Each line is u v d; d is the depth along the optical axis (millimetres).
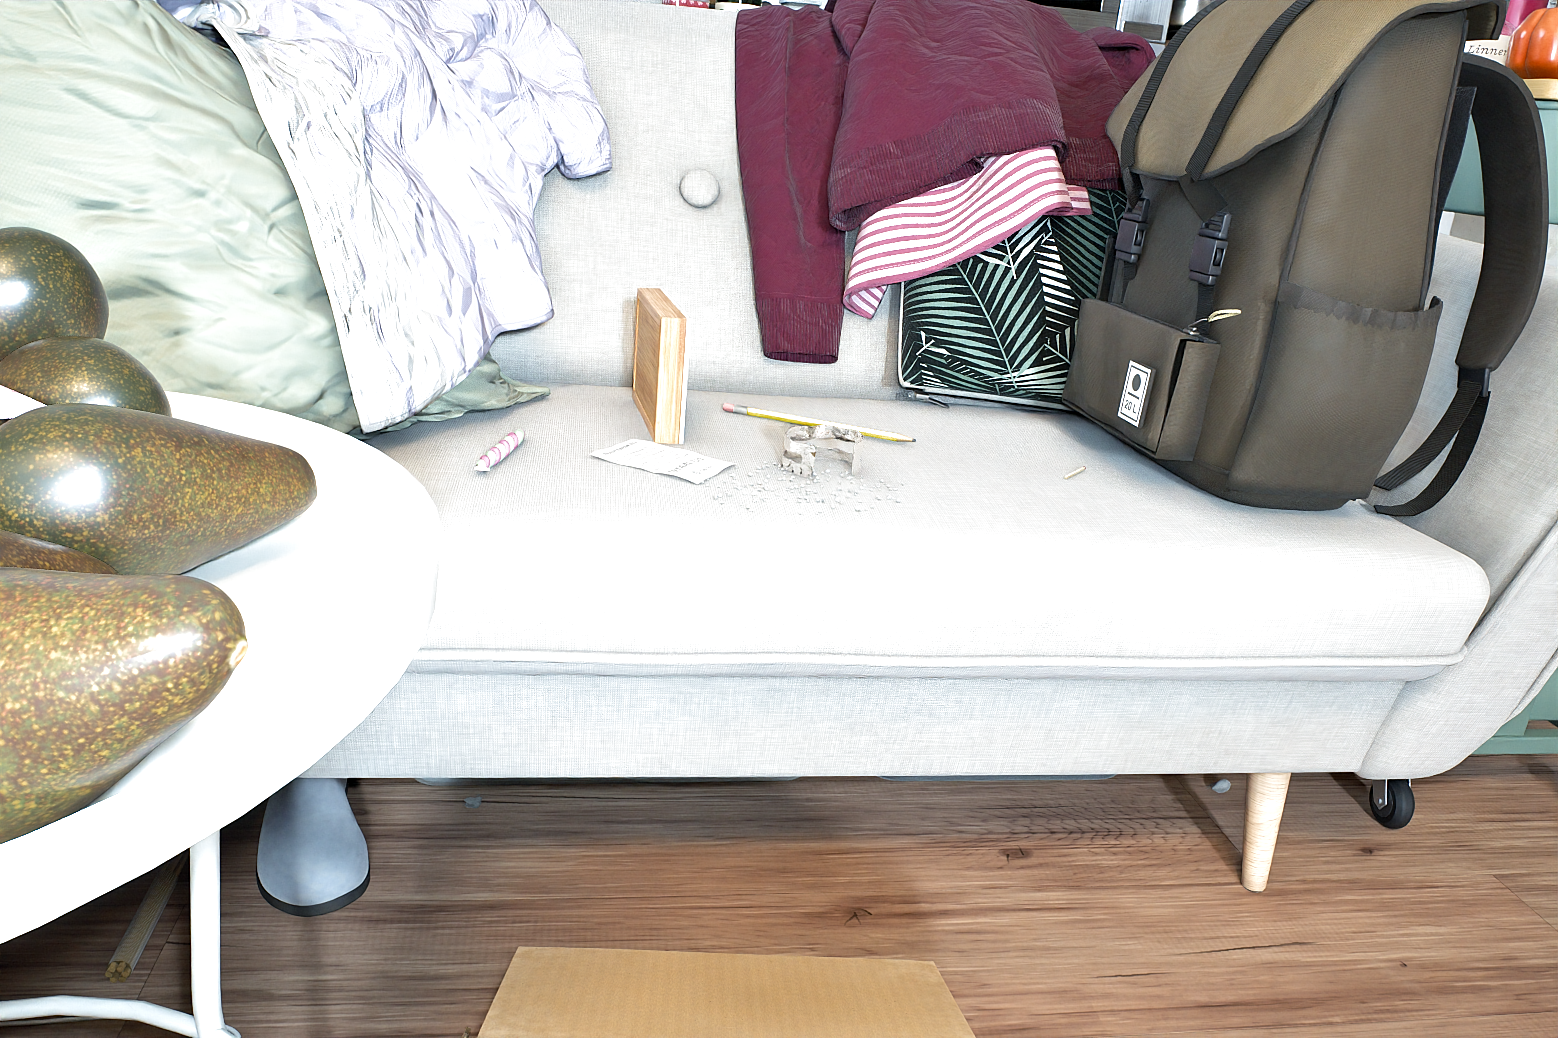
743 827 1160
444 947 959
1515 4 1359
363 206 779
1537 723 1536
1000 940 1028
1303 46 774
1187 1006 966
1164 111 906
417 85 883
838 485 849
